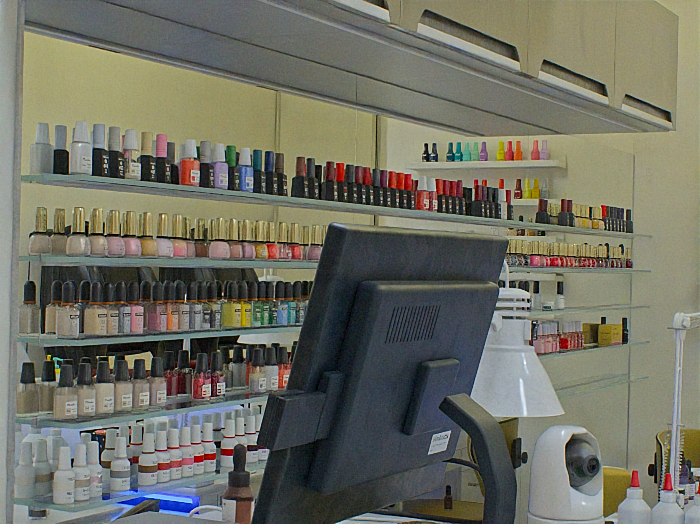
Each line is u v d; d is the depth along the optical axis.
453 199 3.064
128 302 2.030
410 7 2.218
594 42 3.074
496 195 3.302
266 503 1.154
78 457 1.923
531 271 3.614
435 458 1.380
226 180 2.232
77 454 1.923
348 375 1.169
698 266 4.377
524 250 3.476
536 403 1.968
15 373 1.860
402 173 2.829
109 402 1.973
